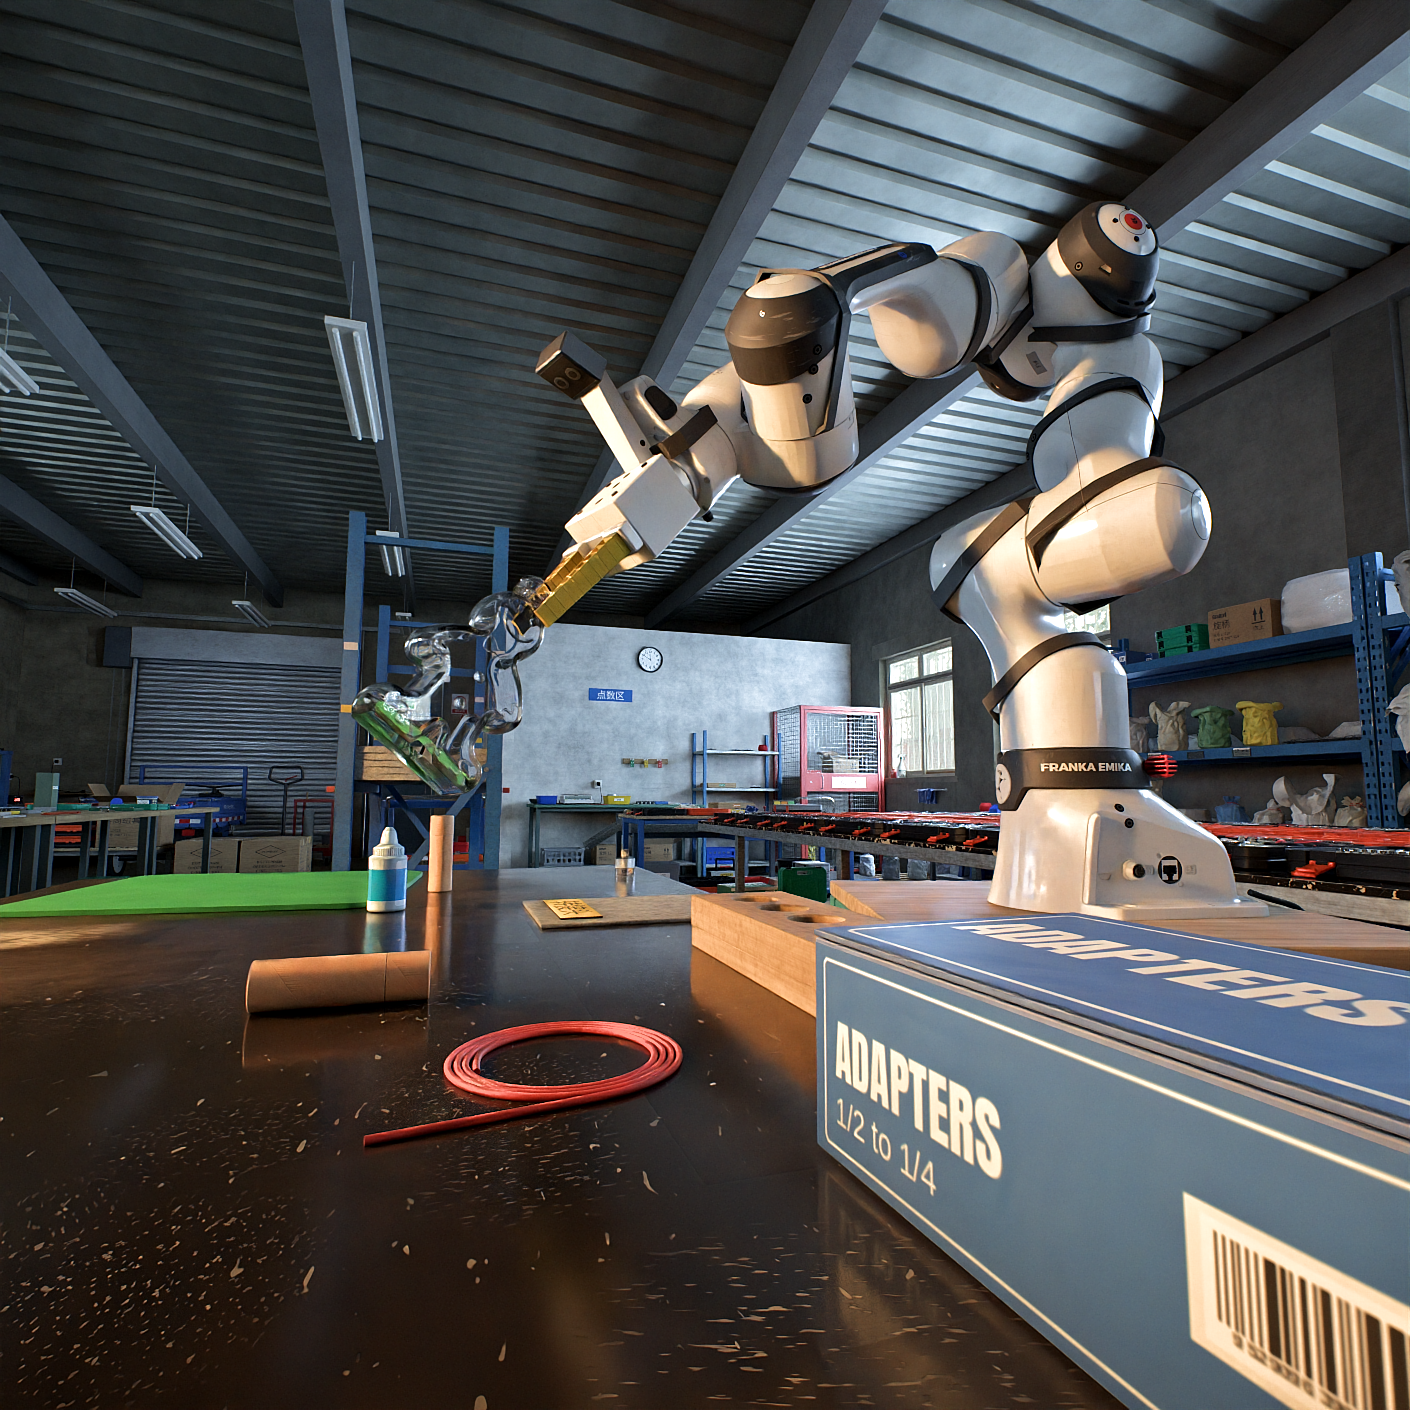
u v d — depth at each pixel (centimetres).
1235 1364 10.2
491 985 37.9
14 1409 11.7
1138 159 368.9
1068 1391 12.1
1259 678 498.6
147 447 606.9
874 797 923.5
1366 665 377.3
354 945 47.8
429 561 1002.1
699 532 882.6
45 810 397.4
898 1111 17.3
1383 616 371.2
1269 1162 9.9
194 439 656.0
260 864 691.6
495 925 55.4
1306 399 477.2
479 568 1026.0
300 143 357.4
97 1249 15.8
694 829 655.4
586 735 885.4
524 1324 13.6
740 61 316.7
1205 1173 10.7
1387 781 367.2
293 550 953.9
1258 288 456.4
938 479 732.8
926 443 658.2
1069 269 81.0
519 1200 17.8
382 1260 15.5
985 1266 14.6
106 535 900.7
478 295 465.6
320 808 1114.0
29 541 923.2
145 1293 14.4
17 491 755.5
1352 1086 9.7
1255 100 325.5
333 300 472.3
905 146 357.8
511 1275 15.0
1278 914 67.1
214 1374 12.4
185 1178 18.7
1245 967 16.5
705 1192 18.2
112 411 550.0
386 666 381.4
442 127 352.1
